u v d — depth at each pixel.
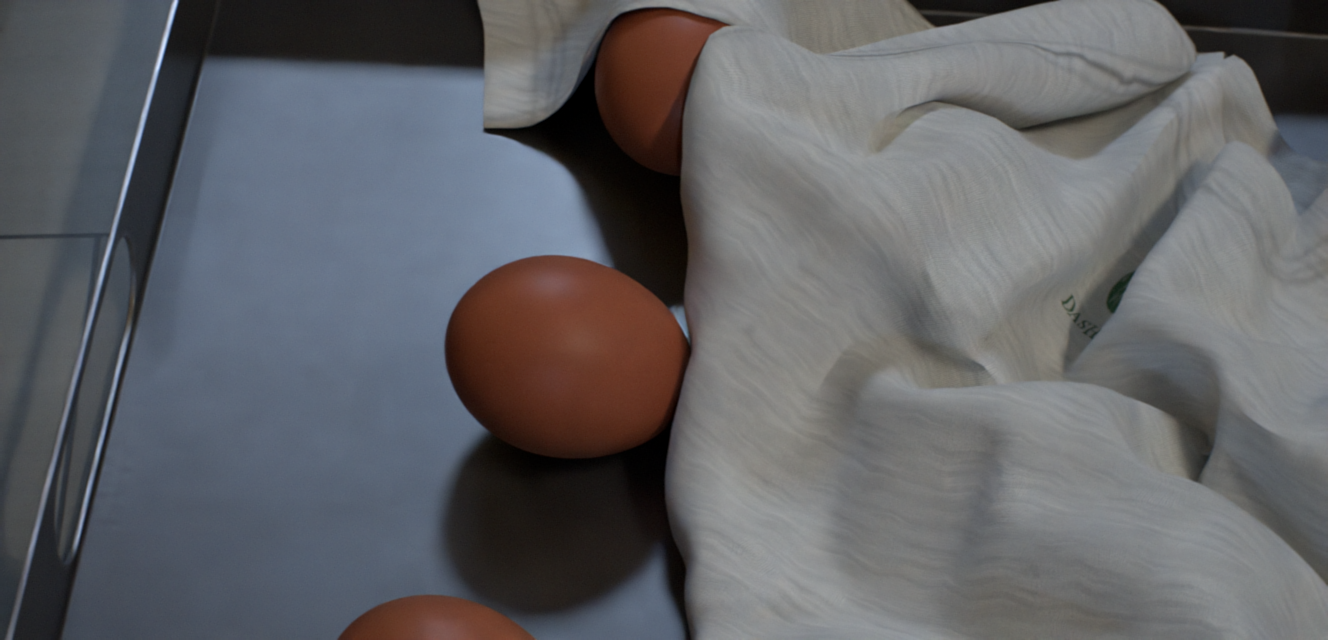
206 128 0.742
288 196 0.726
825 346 0.658
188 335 0.696
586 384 0.641
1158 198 0.709
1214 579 0.588
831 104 0.680
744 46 0.693
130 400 0.683
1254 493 0.636
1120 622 0.595
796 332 0.652
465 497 0.665
